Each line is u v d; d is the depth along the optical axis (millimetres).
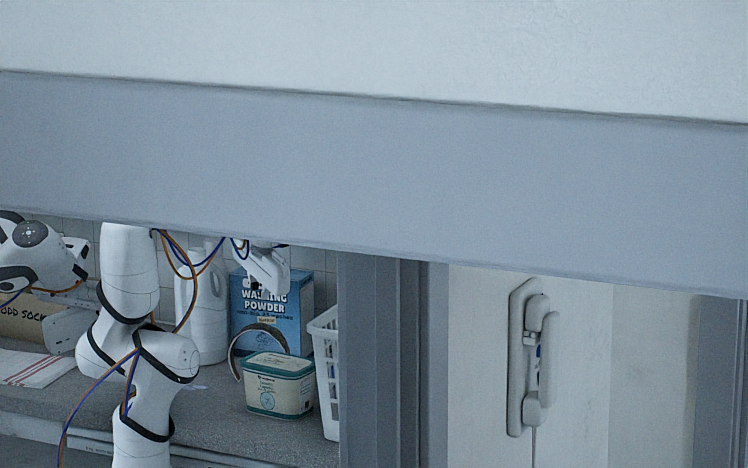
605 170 606
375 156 648
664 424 2745
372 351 1957
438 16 637
